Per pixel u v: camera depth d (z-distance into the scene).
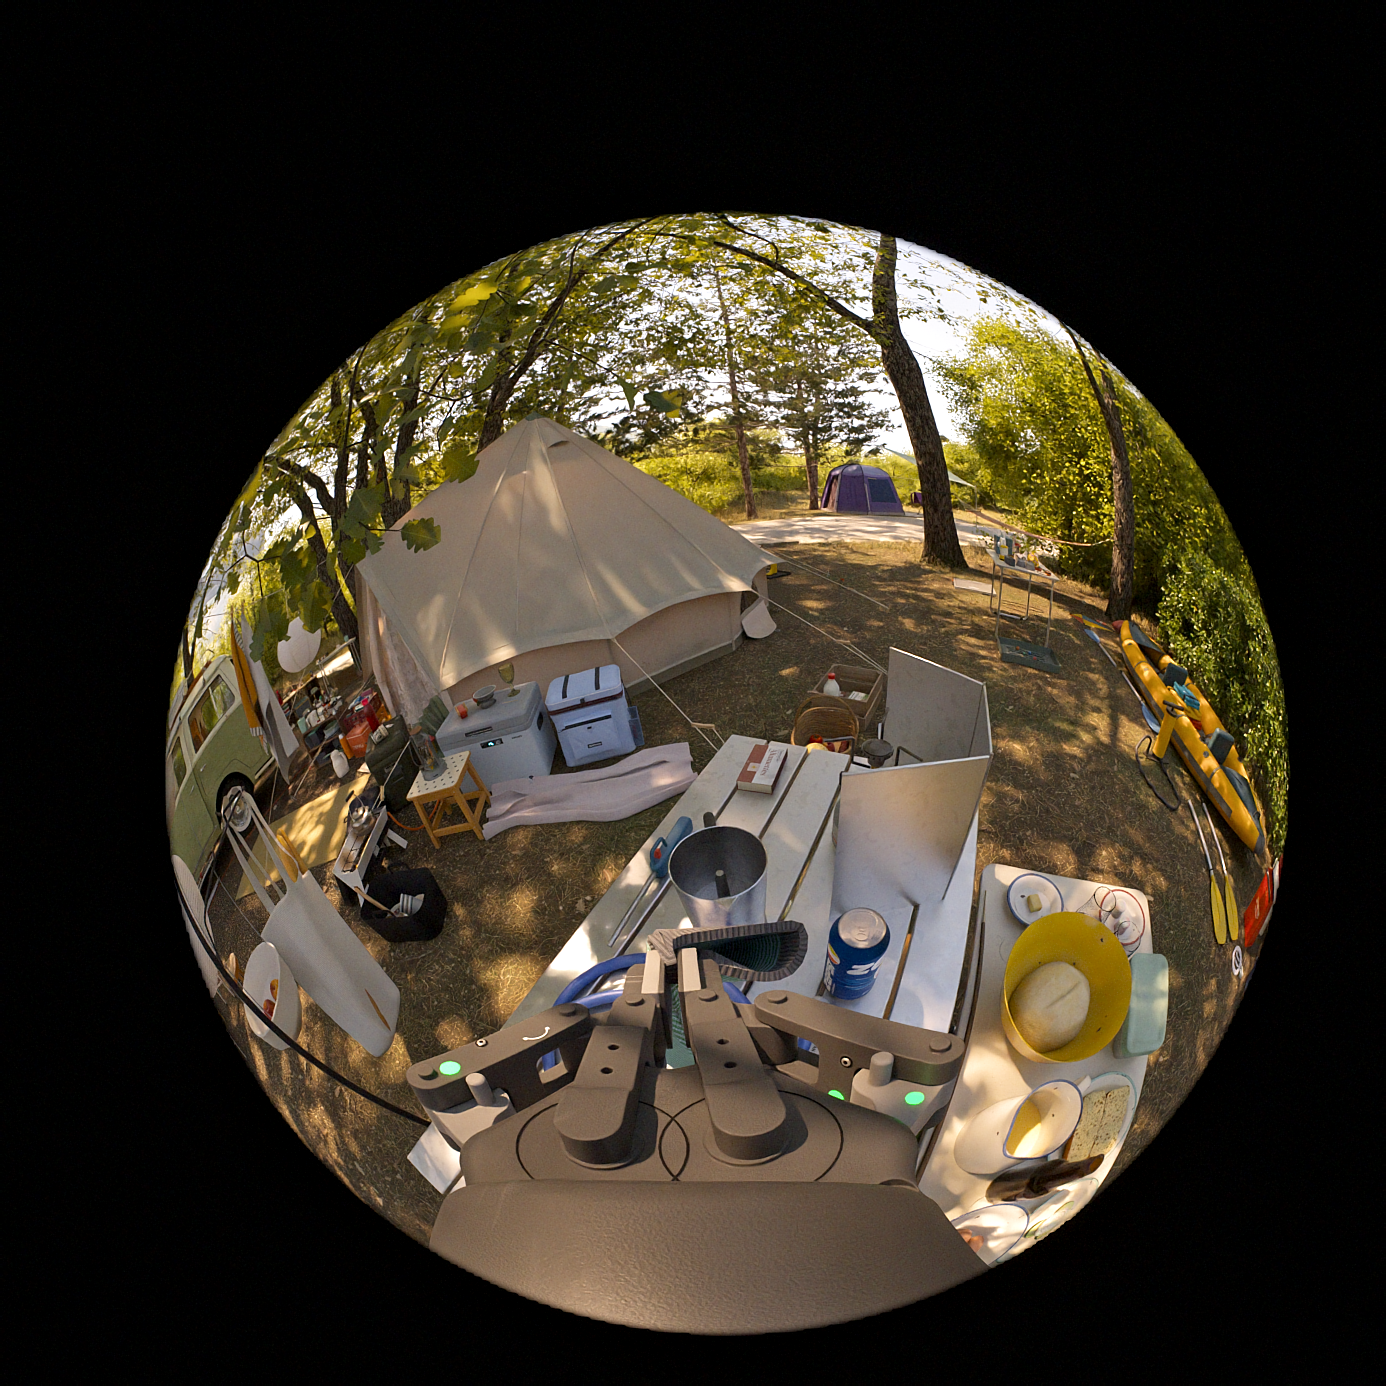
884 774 0.404
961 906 0.525
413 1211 0.351
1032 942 0.485
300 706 4.373
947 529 5.291
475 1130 0.053
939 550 5.511
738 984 0.489
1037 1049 0.377
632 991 0.125
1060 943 0.479
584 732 2.140
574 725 2.108
